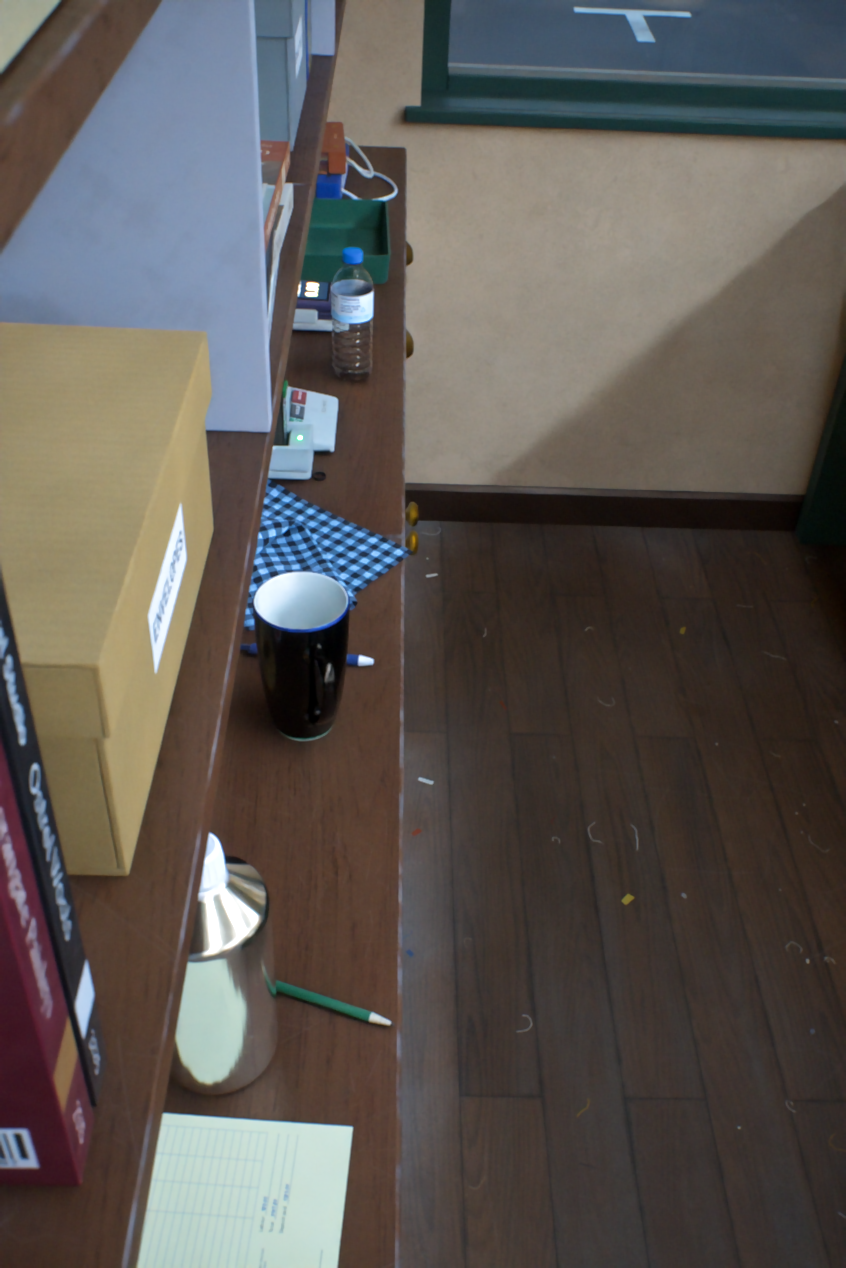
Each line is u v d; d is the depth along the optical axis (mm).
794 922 2144
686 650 2704
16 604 467
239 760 1136
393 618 1307
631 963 2064
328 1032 923
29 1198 418
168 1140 852
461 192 2548
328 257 1917
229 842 1061
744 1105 1874
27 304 753
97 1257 404
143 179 706
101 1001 478
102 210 717
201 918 775
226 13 652
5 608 321
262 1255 795
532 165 2515
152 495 528
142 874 526
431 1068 1899
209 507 705
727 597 2859
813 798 2375
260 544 1363
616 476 2989
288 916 1003
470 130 2470
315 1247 800
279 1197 824
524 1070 1903
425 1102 1855
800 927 2136
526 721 2507
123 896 517
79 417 575
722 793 2375
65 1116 398
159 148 695
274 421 844
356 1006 941
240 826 1075
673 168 2522
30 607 466
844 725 2539
